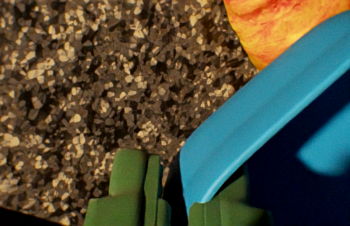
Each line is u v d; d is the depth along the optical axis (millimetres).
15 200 248
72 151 254
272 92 167
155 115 268
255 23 258
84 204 262
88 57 247
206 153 167
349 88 205
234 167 154
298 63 169
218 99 280
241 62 281
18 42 233
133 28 253
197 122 278
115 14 248
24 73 237
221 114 176
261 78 177
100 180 263
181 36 264
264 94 169
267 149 203
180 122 274
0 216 1264
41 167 250
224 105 181
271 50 260
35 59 238
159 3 256
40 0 233
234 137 161
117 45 252
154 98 265
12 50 233
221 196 156
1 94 235
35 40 236
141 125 266
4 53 232
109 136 260
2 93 235
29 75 238
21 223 1288
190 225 150
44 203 254
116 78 255
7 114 238
